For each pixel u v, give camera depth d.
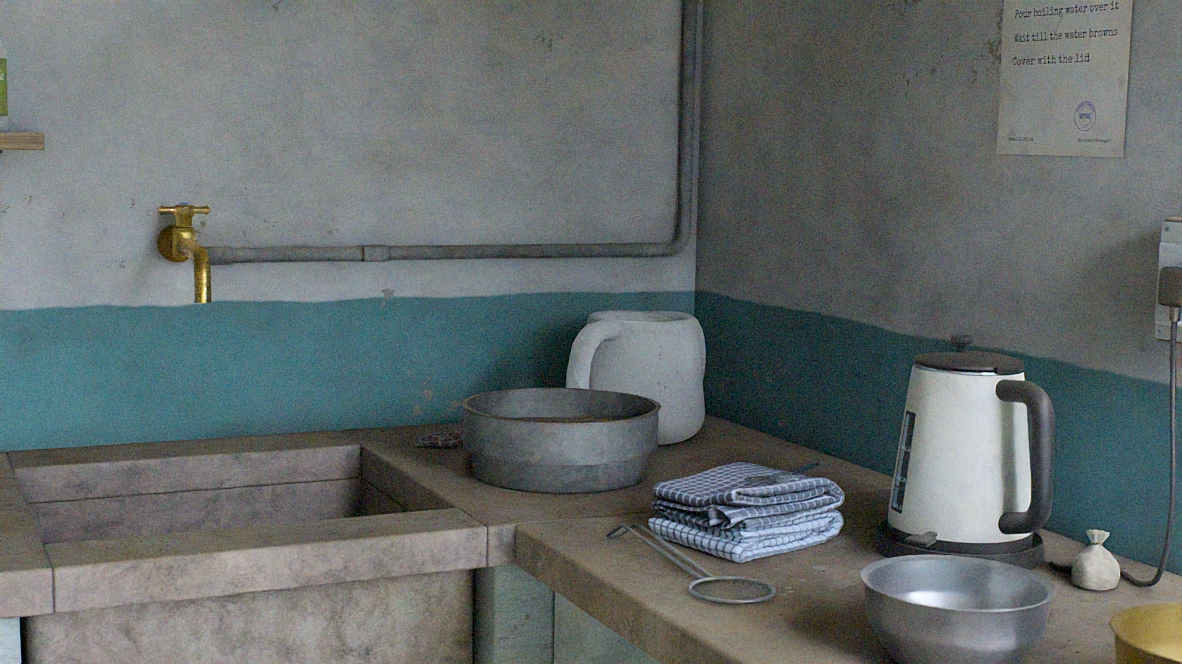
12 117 2.048
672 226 2.504
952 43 1.909
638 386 2.188
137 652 1.668
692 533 1.655
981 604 1.376
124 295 2.141
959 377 1.588
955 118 1.909
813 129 2.200
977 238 1.880
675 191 2.499
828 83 2.161
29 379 2.099
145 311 2.156
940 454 1.596
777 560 1.626
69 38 2.066
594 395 2.127
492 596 1.822
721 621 1.414
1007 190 1.826
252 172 2.197
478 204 2.353
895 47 2.016
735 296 2.417
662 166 2.483
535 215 2.397
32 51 2.048
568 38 2.383
